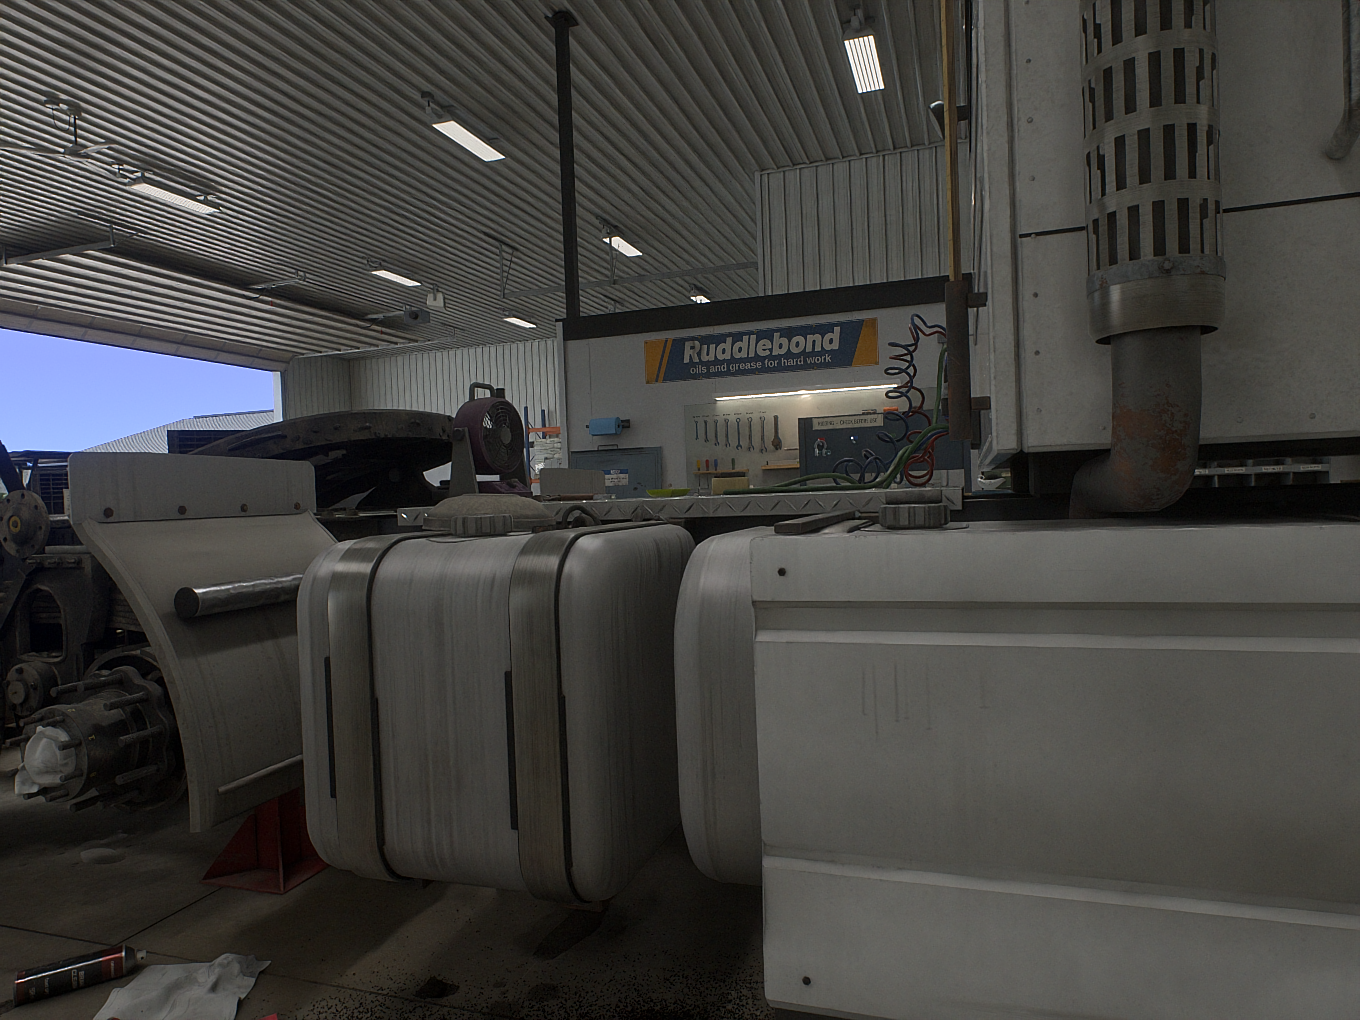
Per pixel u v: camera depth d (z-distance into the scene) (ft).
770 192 40.008
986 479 22.044
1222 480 20.931
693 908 7.176
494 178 39.776
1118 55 3.494
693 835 4.335
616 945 6.631
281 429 8.052
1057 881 3.605
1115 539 3.436
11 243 46.208
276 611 6.042
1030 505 5.992
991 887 3.668
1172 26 3.394
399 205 42.848
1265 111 3.808
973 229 7.579
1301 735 3.262
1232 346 3.875
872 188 38.522
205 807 5.094
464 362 82.656
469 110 32.778
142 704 6.683
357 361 86.638
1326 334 3.760
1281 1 3.776
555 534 4.775
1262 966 3.349
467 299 63.288
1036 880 3.631
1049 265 4.107
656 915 7.081
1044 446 4.142
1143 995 3.452
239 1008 5.983
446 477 83.700
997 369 4.196
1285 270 3.801
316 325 64.829
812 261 39.470
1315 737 3.248
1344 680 3.210
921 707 3.708
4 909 7.641
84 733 6.232
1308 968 3.299
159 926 7.217
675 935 6.748
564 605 4.474
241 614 5.767
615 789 4.662
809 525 4.208
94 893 7.896
